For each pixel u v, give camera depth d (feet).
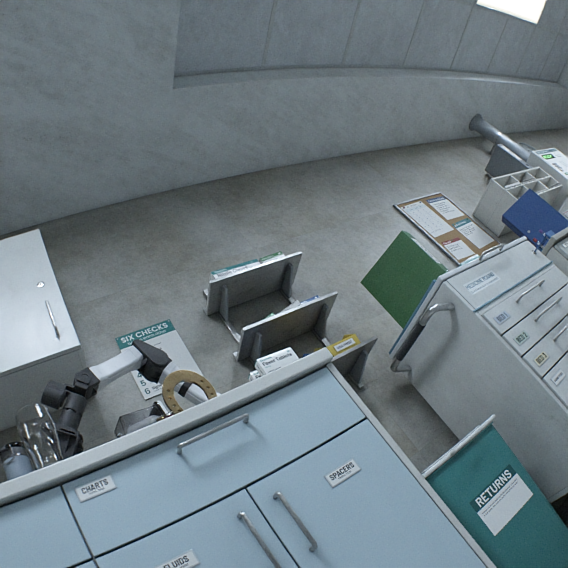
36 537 2.238
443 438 5.444
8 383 3.973
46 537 2.257
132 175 7.259
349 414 3.308
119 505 2.523
